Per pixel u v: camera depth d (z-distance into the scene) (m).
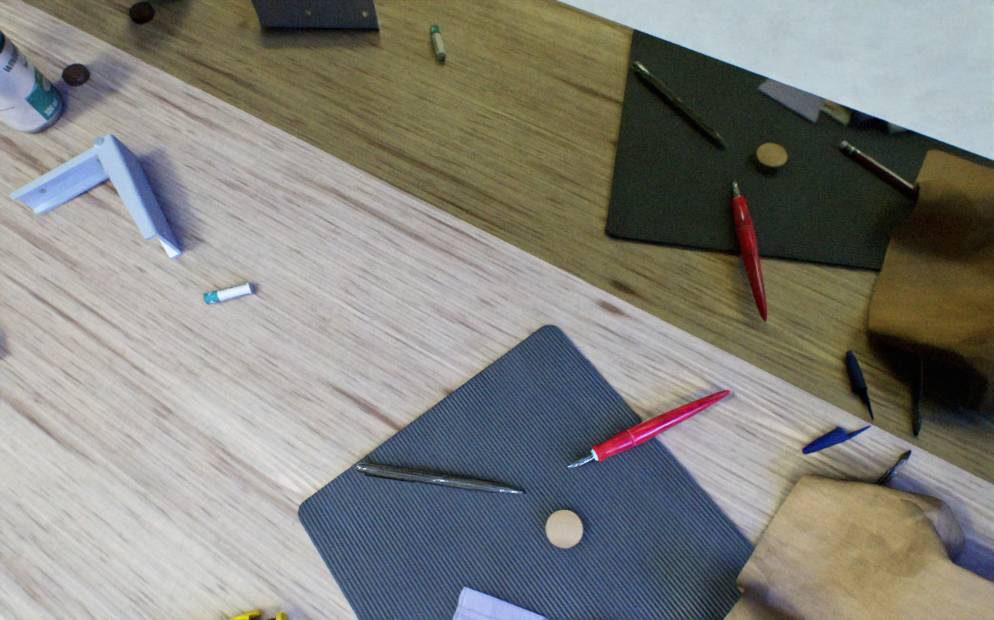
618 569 0.430
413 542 0.448
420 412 0.490
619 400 0.476
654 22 0.213
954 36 0.166
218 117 0.627
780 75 0.204
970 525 0.427
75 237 0.583
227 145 0.611
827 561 0.411
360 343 0.517
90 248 0.577
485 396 0.486
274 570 0.453
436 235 0.552
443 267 0.539
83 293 0.558
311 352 0.518
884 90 0.189
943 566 0.357
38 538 0.476
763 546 0.428
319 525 0.458
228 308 0.540
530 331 0.509
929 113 0.187
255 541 0.462
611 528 0.441
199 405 0.507
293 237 0.563
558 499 0.451
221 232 0.572
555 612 0.423
